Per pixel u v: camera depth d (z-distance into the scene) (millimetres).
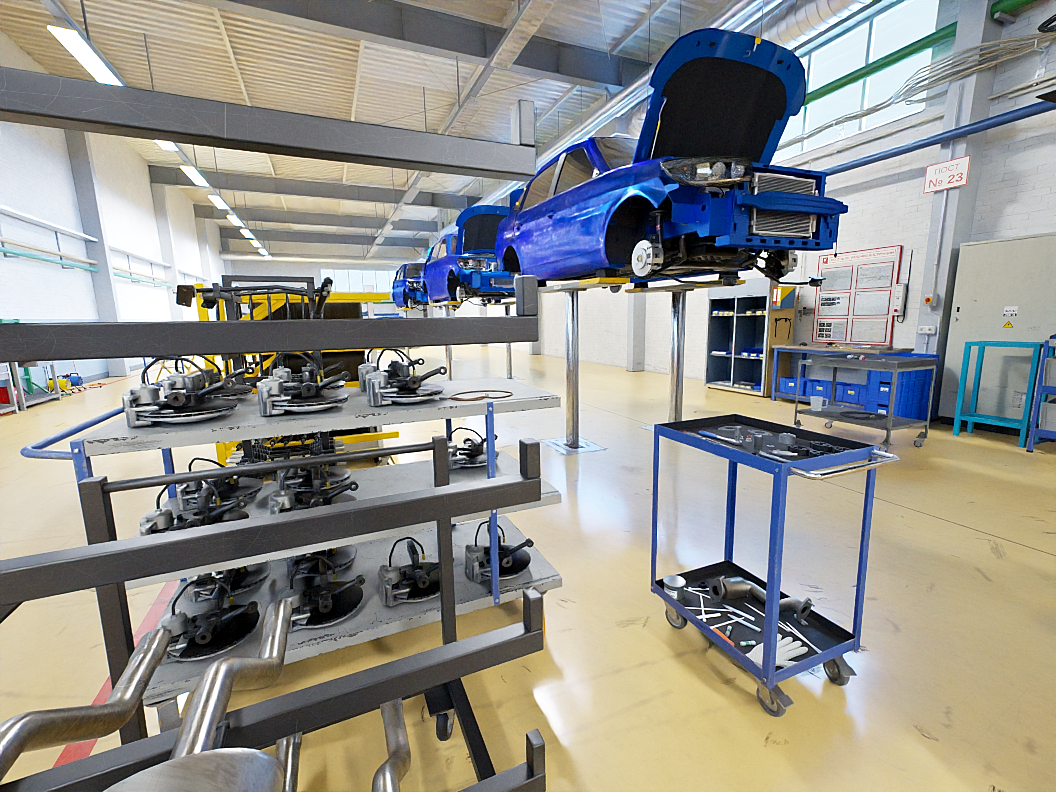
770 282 7184
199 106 521
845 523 3043
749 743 1513
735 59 3444
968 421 5198
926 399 5586
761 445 1703
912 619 2105
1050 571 2482
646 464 4284
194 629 1606
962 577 2429
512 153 666
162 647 918
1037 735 1548
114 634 1157
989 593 2294
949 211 5401
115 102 494
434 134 621
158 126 510
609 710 1641
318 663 1892
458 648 761
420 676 723
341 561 2074
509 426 5862
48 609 2312
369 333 623
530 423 6005
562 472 4106
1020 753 1486
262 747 1334
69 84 479
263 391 1533
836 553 2671
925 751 1489
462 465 2230
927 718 1605
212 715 601
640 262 3533
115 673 1169
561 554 2700
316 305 2552
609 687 1740
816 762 1451
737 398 7487
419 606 1830
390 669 720
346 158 598
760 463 1503
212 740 574
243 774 495
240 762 505
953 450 4569
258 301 3646
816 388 6640
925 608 2181
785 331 7436
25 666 1938
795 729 1562
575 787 1382
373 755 1494
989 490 3568
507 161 664
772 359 7410
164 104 509
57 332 501
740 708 1644
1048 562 2568
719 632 1773
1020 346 4582
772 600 1503
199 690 638
